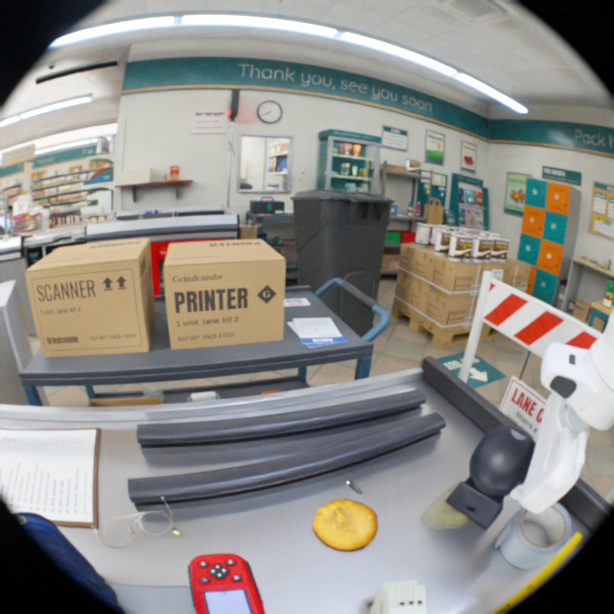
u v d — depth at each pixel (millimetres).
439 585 264
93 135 8234
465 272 2544
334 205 2256
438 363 713
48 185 8232
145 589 229
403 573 292
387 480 457
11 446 353
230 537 340
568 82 2292
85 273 594
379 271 2639
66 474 356
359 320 2695
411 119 4214
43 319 580
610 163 2645
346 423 568
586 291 3441
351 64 3629
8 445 351
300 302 1058
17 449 354
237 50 3107
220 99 3314
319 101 3719
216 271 704
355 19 2442
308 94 3625
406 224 4804
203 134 3418
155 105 3059
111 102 5013
